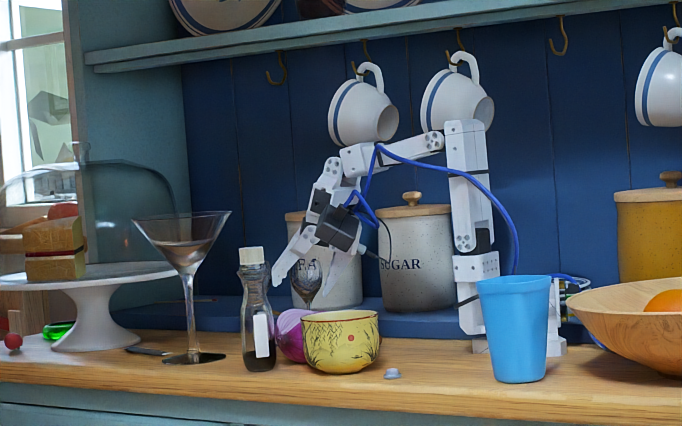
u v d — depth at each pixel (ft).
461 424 4.612
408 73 6.409
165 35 7.194
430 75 6.334
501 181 6.159
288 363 5.322
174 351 5.863
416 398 4.631
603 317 4.238
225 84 7.086
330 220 5.232
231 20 6.868
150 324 6.629
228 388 5.142
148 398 5.499
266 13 6.698
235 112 7.072
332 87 6.677
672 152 5.655
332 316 5.158
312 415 4.997
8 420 6.044
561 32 5.325
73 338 6.116
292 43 6.036
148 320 6.634
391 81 6.467
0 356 6.082
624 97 5.765
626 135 5.775
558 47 5.927
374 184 6.579
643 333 4.163
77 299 6.159
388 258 6.010
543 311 4.532
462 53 5.574
